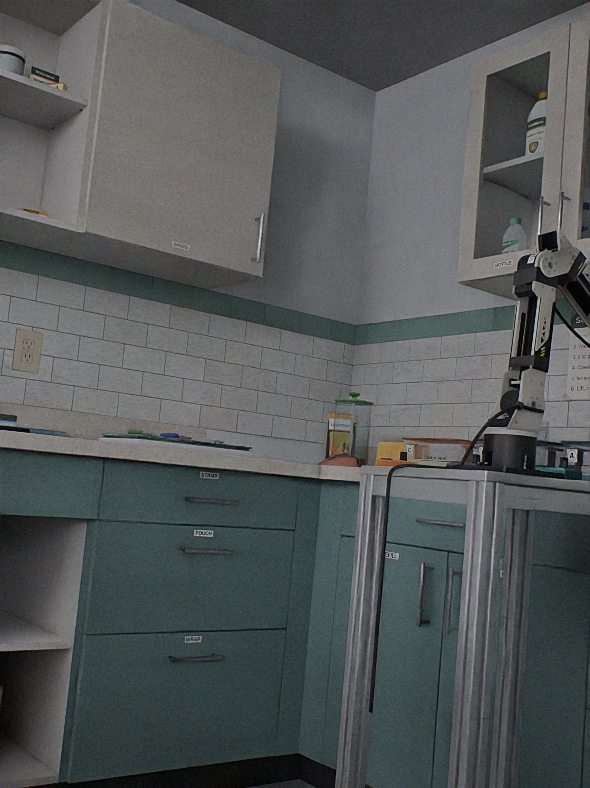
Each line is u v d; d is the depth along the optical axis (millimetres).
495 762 1795
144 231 2571
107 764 2162
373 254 3463
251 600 2428
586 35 2402
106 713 2163
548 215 2422
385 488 1618
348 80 3492
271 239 3246
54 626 2234
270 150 2852
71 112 2567
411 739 2191
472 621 1367
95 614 2152
